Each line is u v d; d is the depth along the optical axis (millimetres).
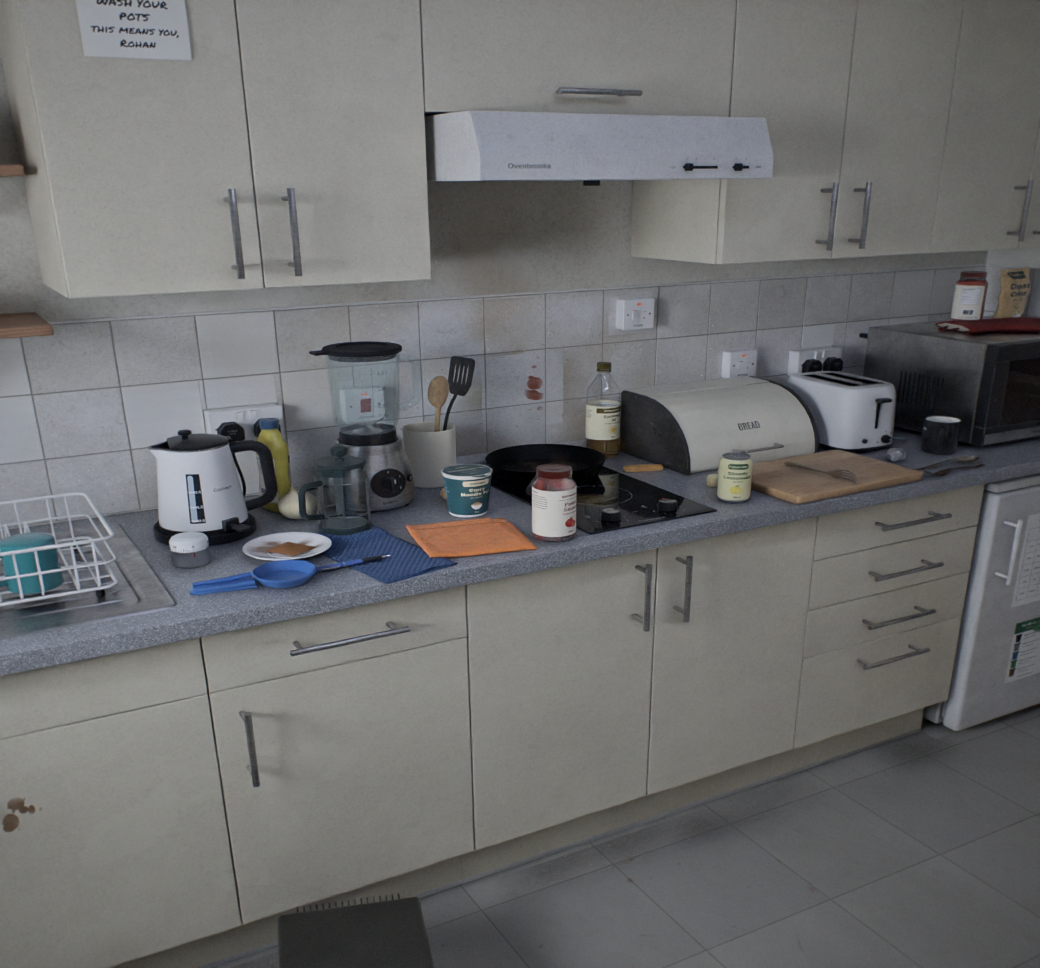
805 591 2285
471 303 2325
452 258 2273
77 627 1574
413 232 1868
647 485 2267
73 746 1620
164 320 2033
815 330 2826
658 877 2205
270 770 1802
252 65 1652
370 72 1740
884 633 2464
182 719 1691
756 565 2187
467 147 1745
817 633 2352
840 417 2506
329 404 2250
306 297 2152
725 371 2710
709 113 2069
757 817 2410
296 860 1892
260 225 1741
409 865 2021
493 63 1832
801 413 2511
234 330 2102
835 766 2616
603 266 2456
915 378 2663
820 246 2315
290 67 1679
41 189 1666
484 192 2256
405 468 2114
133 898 1761
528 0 1823
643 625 2045
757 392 2526
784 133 2168
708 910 2105
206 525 1917
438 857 2049
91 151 1588
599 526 2001
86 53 1538
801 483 2221
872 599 2401
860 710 2522
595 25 1896
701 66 2025
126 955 1792
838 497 2185
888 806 2448
